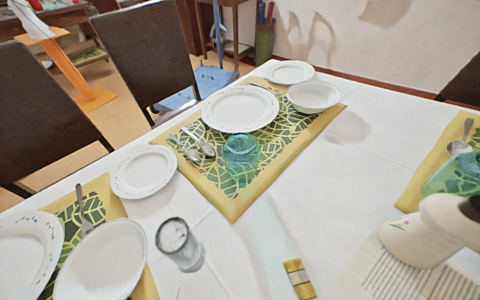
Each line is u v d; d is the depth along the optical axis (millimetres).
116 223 393
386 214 385
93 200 483
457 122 507
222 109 660
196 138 565
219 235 390
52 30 1898
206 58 2729
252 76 790
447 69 1427
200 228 404
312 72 720
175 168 498
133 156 551
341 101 618
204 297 331
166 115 1219
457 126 499
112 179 501
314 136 532
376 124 537
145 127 1878
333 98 592
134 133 1836
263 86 716
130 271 364
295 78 732
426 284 316
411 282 319
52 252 396
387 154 472
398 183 422
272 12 1917
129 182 502
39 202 503
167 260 373
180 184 483
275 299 319
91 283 361
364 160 467
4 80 675
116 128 1920
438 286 314
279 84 725
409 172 436
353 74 1820
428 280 319
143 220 433
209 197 446
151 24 907
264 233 383
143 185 490
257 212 412
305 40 1978
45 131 796
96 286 357
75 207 477
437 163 441
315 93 642
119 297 331
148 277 358
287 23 2024
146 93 1040
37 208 492
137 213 446
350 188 425
